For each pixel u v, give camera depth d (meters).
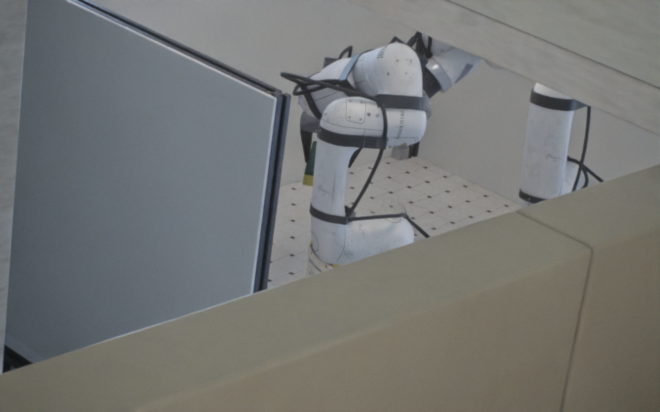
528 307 0.715
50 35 3.027
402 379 0.671
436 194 4.103
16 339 3.262
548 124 3.317
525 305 0.713
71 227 3.088
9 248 1.612
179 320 0.633
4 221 1.597
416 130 3.074
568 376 0.757
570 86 0.879
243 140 2.755
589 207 0.770
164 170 2.894
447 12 0.927
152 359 0.606
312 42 3.940
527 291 0.710
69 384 0.584
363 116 3.036
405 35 4.152
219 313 0.641
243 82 2.740
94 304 3.085
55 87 3.044
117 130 2.955
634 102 0.854
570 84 0.879
